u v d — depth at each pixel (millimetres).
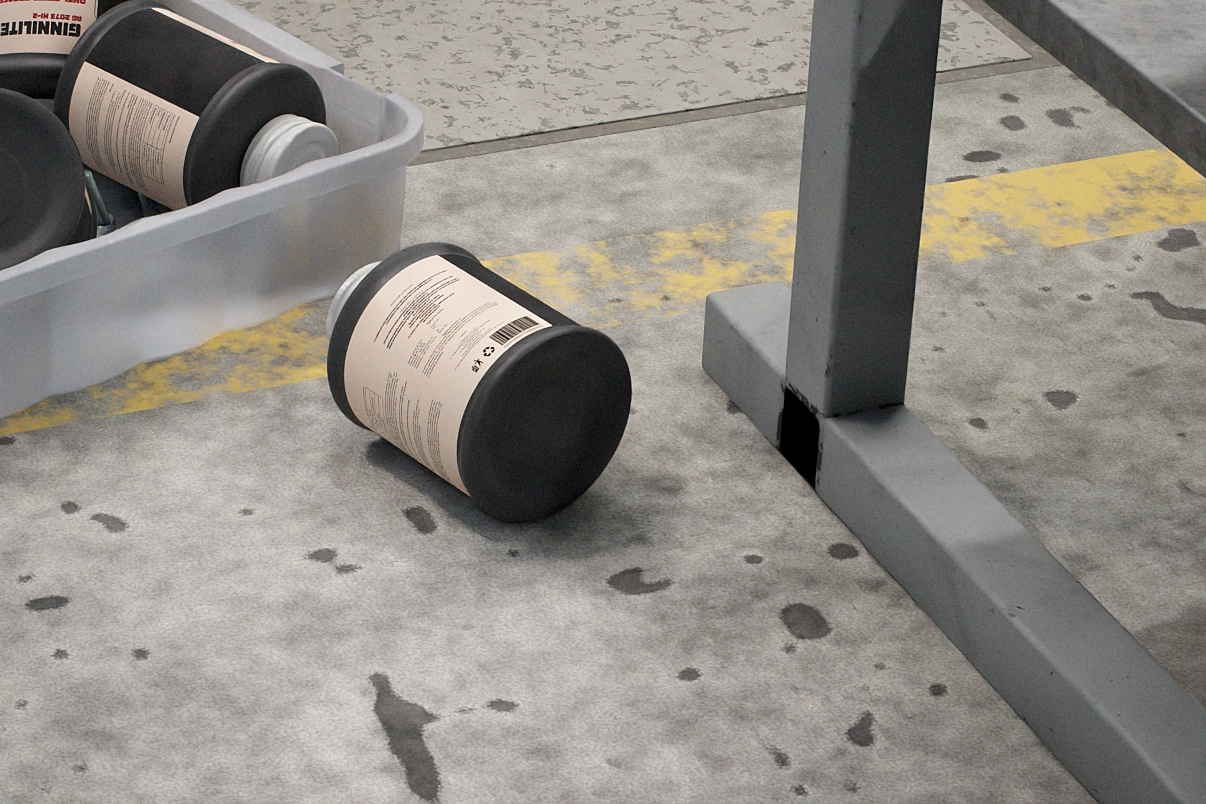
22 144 1524
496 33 1908
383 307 1480
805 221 1472
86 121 1665
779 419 1532
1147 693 1322
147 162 1648
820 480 1504
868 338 1478
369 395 1483
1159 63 1286
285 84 1645
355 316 1487
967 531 1417
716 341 1580
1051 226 1740
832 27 1417
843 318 1467
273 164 1625
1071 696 1330
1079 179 1787
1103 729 1311
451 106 1827
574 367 1461
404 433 1474
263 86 1634
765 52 1902
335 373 1497
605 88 1853
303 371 1584
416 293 1478
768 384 1536
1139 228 1742
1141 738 1297
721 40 1913
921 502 1435
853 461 1471
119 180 1682
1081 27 1314
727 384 1577
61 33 1697
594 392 1476
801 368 1502
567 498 1488
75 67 1666
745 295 1581
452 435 1444
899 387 1499
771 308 1572
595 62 1881
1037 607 1370
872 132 1426
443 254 1503
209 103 1628
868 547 1472
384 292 1485
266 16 1916
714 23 1932
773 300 1578
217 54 1649
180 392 1563
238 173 1641
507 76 1861
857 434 1480
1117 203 1765
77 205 1519
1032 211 1753
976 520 1424
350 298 1490
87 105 1662
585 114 1825
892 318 1478
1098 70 1308
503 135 1799
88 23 1702
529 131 1805
